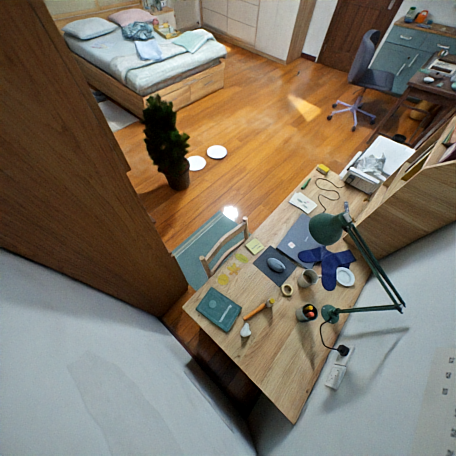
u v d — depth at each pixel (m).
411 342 0.570
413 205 0.832
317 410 0.724
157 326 1.272
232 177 2.462
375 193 1.306
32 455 0.204
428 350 0.512
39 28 0.322
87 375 0.352
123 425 0.331
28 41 0.321
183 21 4.362
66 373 0.318
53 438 0.231
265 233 1.206
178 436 0.446
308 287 1.048
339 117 3.238
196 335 1.573
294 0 3.449
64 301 0.500
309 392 0.828
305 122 3.132
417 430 0.405
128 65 2.480
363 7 3.434
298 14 3.565
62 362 0.329
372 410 0.536
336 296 1.030
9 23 0.301
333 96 3.573
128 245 0.781
